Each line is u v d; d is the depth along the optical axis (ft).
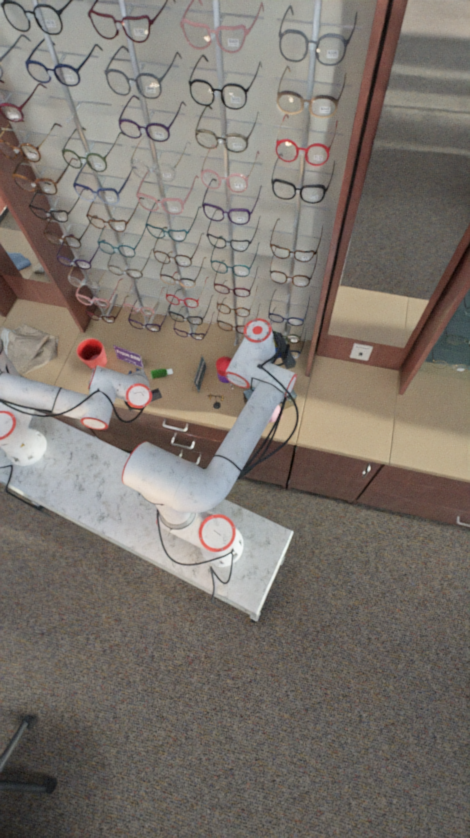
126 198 4.733
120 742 6.324
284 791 6.051
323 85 3.340
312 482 6.989
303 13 2.986
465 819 5.887
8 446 5.195
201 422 5.679
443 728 6.315
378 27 2.491
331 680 6.594
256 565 5.051
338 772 6.127
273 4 2.982
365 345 5.603
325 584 7.162
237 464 3.524
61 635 6.926
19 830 5.934
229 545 4.471
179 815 5.966
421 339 5.138
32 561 7.409
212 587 4.961
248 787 6.078
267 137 3.791
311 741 6.283
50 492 5.465
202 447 6.761
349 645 6.784
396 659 6.692
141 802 6.033
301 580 7.195
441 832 5.837
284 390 3.947
